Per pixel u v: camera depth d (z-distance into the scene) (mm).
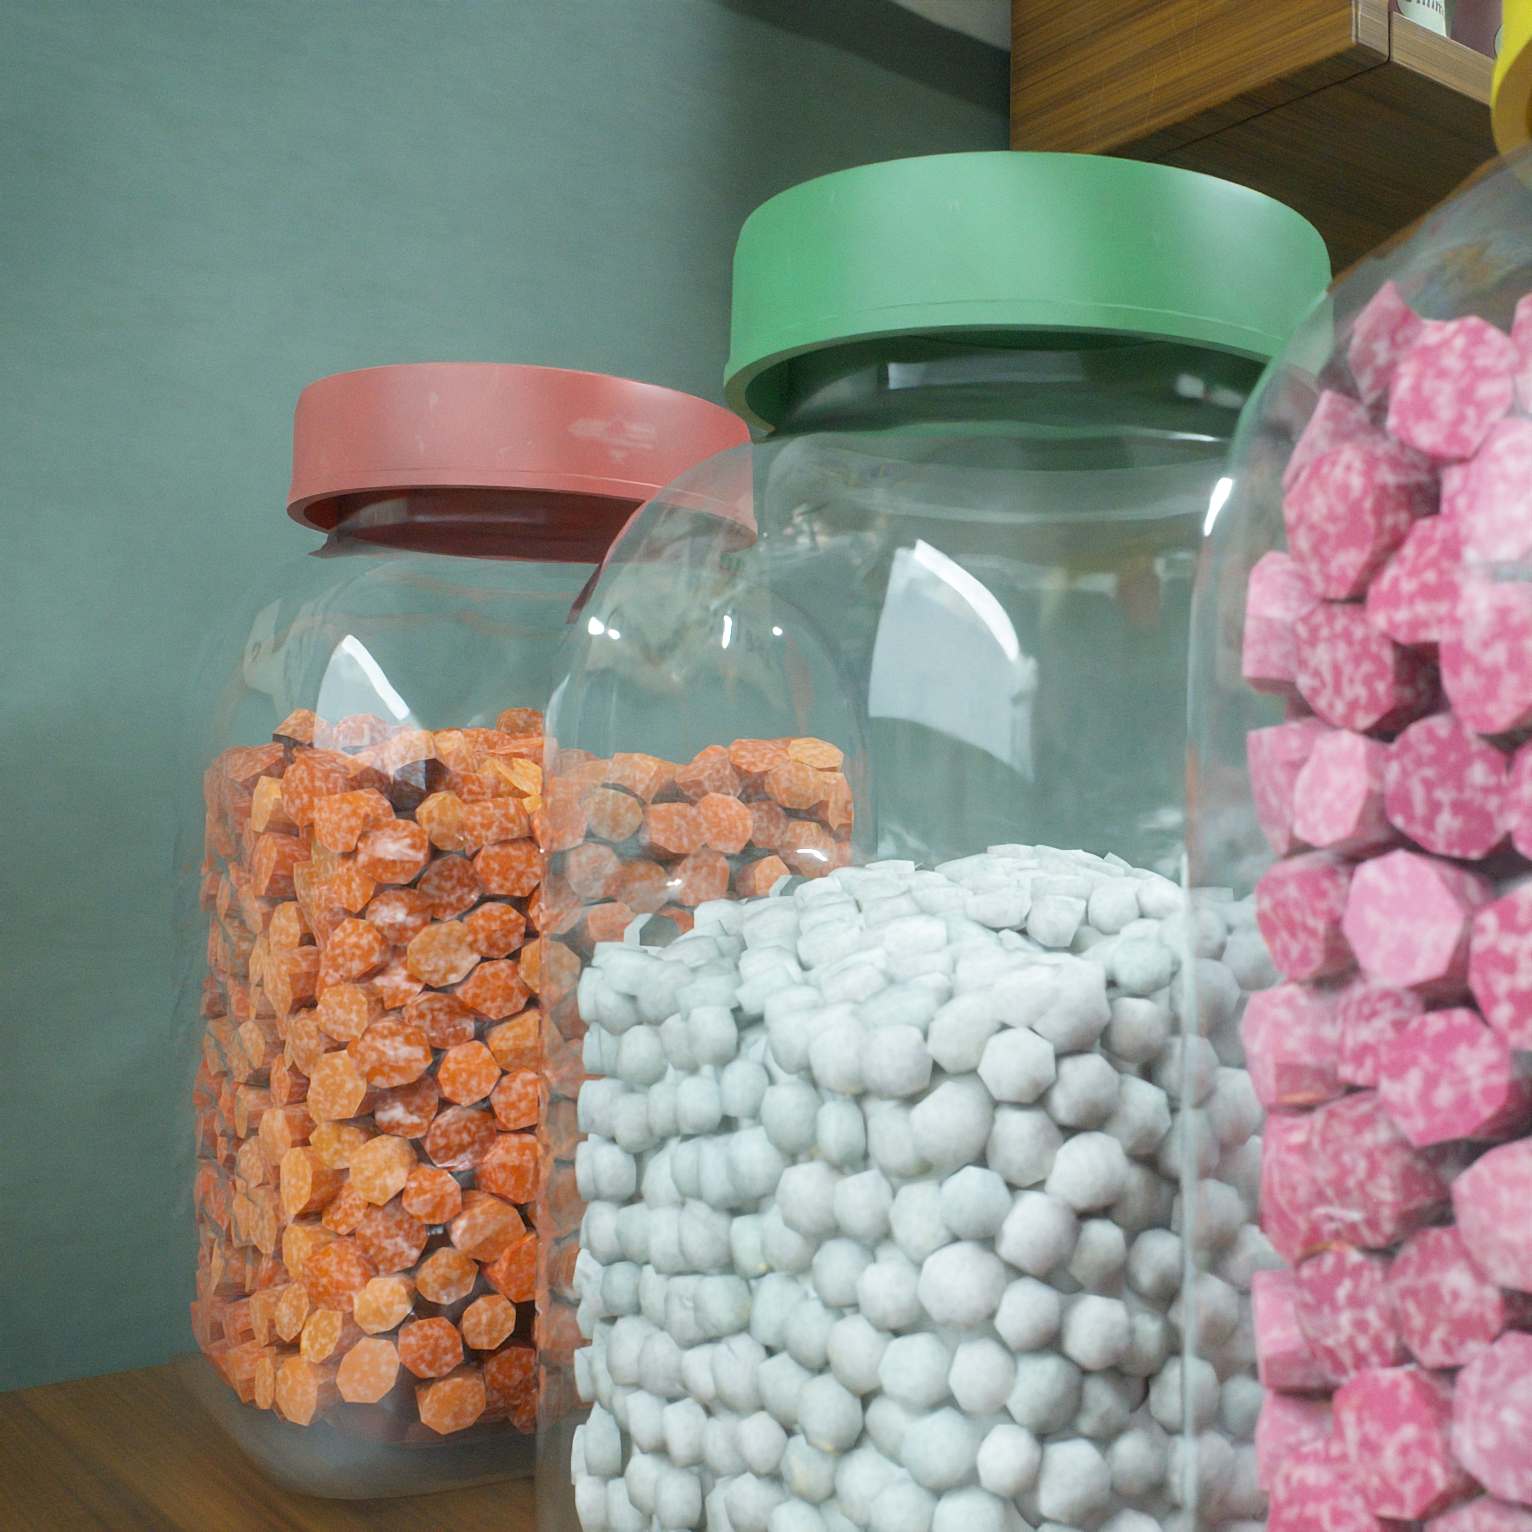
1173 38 541
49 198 416
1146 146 558
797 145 550
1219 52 527
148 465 429
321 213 456
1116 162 237
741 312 260
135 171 428
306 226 454
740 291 260
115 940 423
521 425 339
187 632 434
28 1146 410
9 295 410
